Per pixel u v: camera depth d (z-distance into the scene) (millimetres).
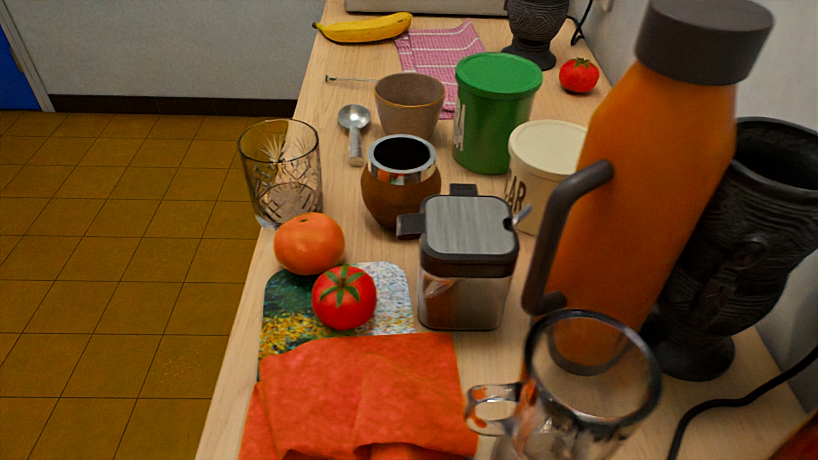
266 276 522
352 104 733
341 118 723
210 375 1448
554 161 526
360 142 676
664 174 307
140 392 1405
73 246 1788
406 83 706
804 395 438
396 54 893
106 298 1631
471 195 469
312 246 489
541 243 342
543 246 342
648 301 390
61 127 2310
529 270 364
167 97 2350
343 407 408
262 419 409
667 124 297
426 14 1026
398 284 516
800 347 443
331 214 592
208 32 2162
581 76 781
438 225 440
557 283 411
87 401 1382
